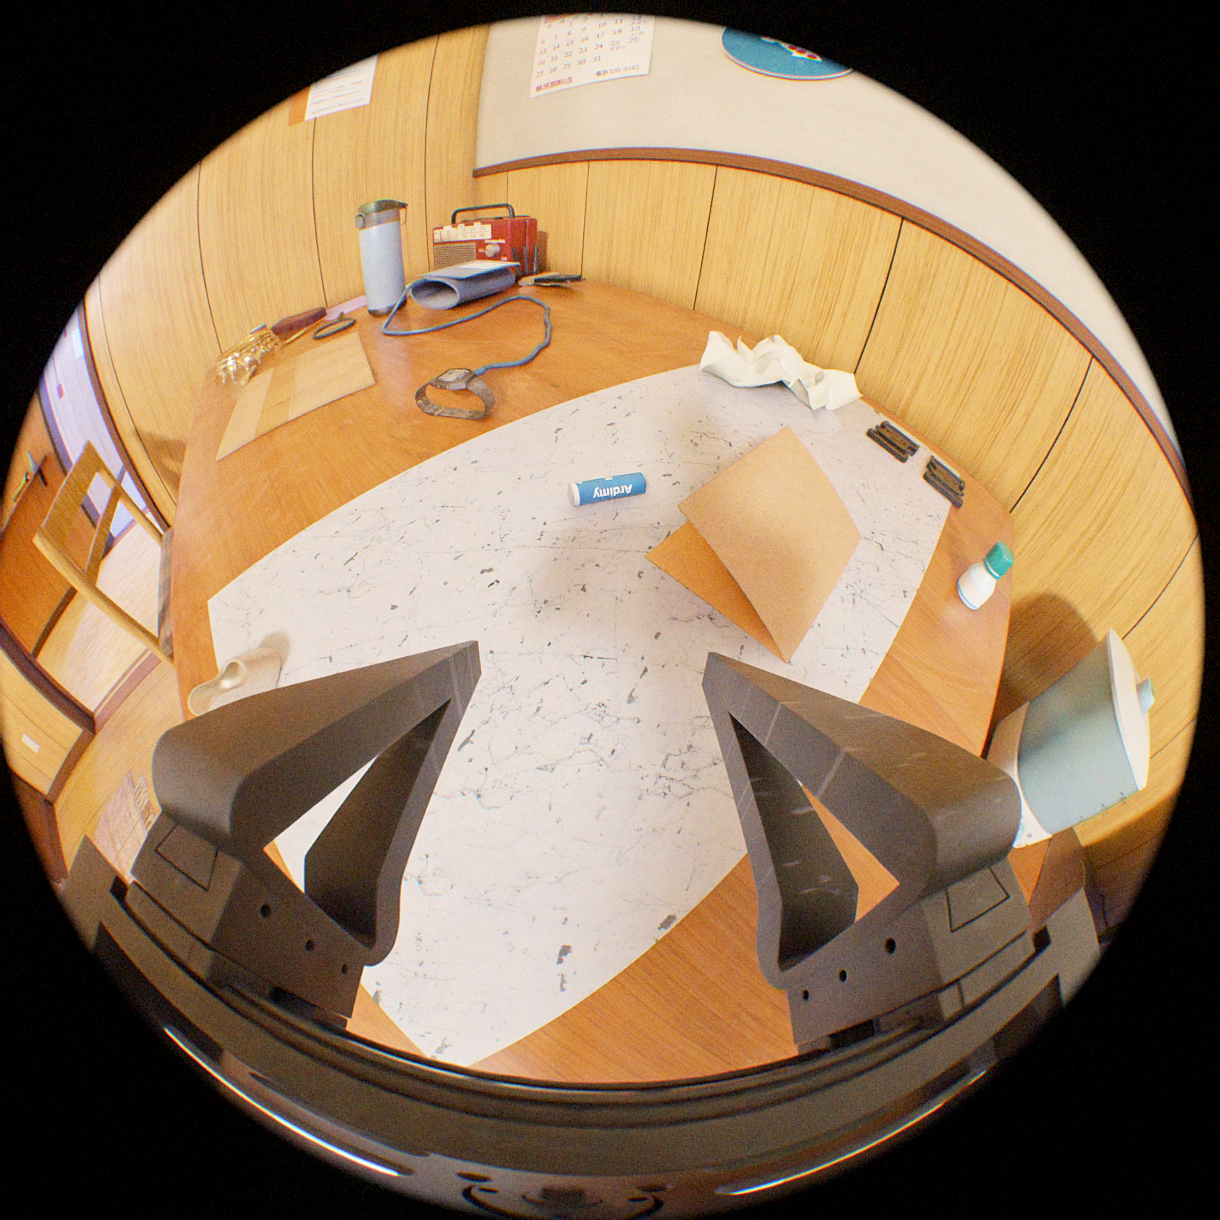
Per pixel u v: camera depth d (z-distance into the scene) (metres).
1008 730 0.365
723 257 0.503
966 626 0.250
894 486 0.341
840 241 0.344
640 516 0.278
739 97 0.199
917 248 0.261
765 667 0.221
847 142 0.181
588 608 0.235
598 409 0.355
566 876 0.159
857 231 0.311
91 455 0.313
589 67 0.224
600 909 0.151
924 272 0.282
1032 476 0.323
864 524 0.299
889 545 0.288
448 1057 0.100
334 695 0.056
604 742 0.194
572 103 0.344
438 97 0.318
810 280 0.431
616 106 0.321
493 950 0.137
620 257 0.638
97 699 0.744
